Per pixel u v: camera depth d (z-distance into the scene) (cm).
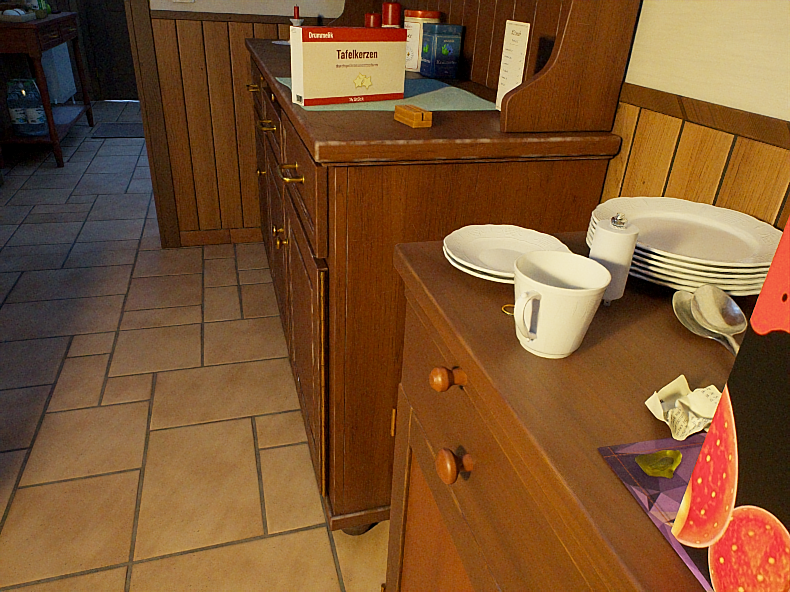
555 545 42.0
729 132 77.0
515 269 48.6
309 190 105.0
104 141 426.7
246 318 213.2
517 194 98.2
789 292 25.2
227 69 238.0
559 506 38.0
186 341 197.4
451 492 62.9
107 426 158.5
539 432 41.6
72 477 142.1
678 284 61.1
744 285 59.4
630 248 55.3
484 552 55.1
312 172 95.2
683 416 42.3
